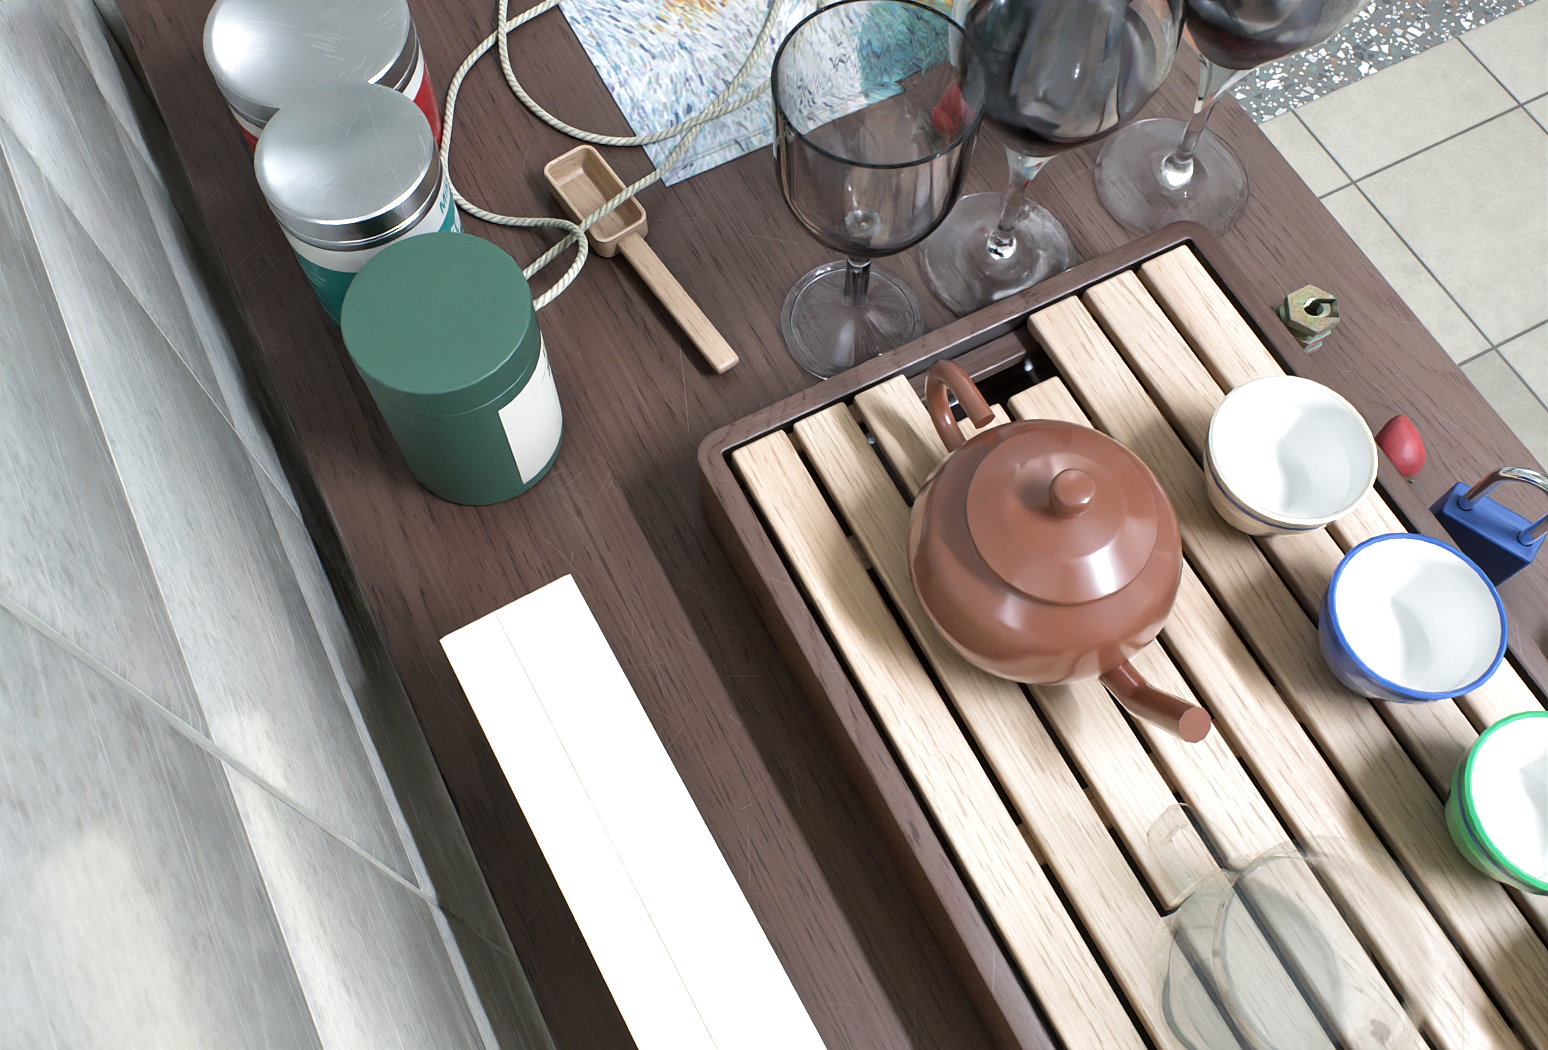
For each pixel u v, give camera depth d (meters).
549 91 0.691
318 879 0.320
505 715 0.444
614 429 0.612
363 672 0.582
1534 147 1.603
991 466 0.470
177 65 0.697
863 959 0.518
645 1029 0.405
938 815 0.489
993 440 0.488
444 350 0.509
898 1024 0.509
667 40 0.703
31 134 0.395
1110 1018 0.461
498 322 0.514
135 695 0.249
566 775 0.436
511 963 0.626
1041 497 0.459
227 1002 0.218
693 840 0.428
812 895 0.528
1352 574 0.502
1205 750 0.499
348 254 0.555
